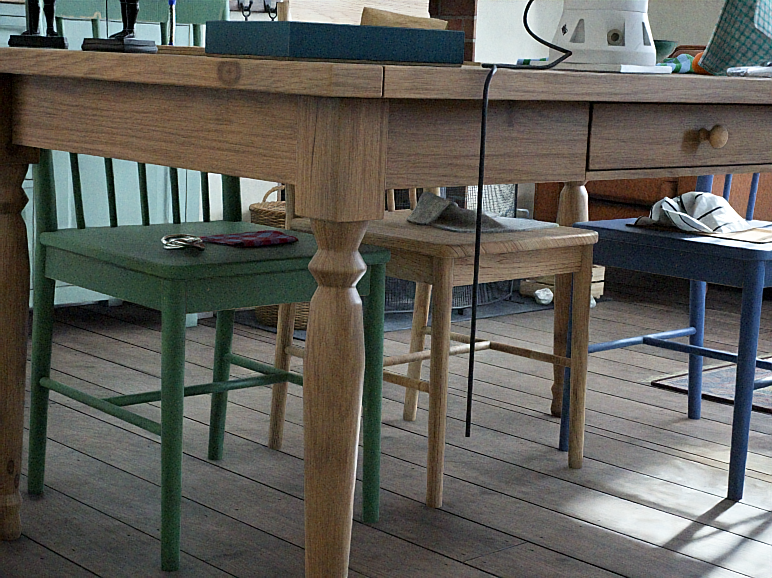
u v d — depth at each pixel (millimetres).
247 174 1655
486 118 1562
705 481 2642
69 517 2291
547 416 3080
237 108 1659
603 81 1723
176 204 2464
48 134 1979
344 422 1567
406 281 4827
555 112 1767
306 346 1570
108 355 3505
